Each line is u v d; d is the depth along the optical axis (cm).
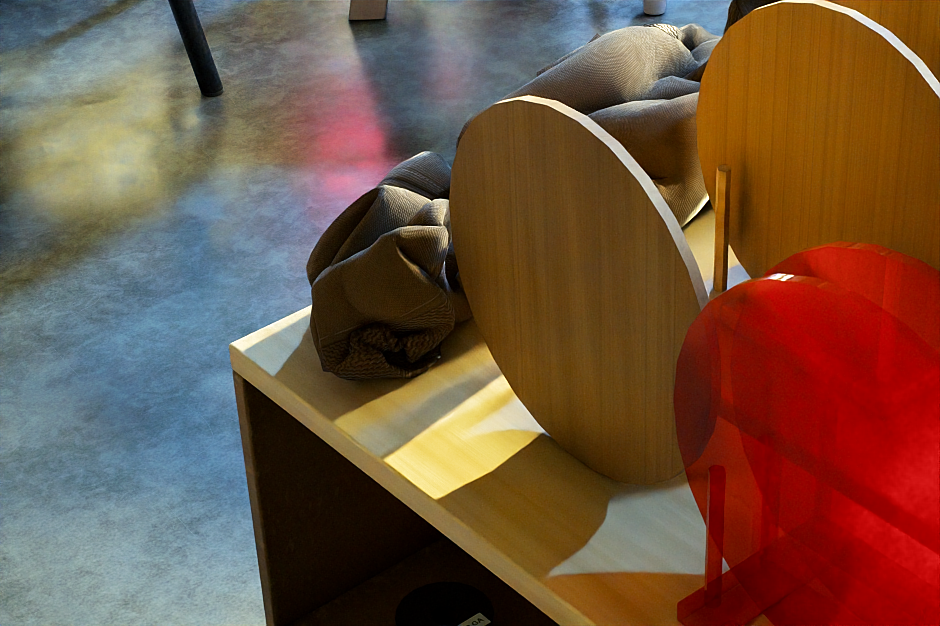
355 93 284.7
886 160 101.9
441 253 107.3
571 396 102.1
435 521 102.4
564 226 96.7
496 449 105.0
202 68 283.5
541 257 99.4
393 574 128.7
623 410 98.6
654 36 121.2
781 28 104.2
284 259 250.1
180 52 297.3
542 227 98.3
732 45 107.6
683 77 122.6
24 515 211.7
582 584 96.3
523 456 104.5
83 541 207.9
